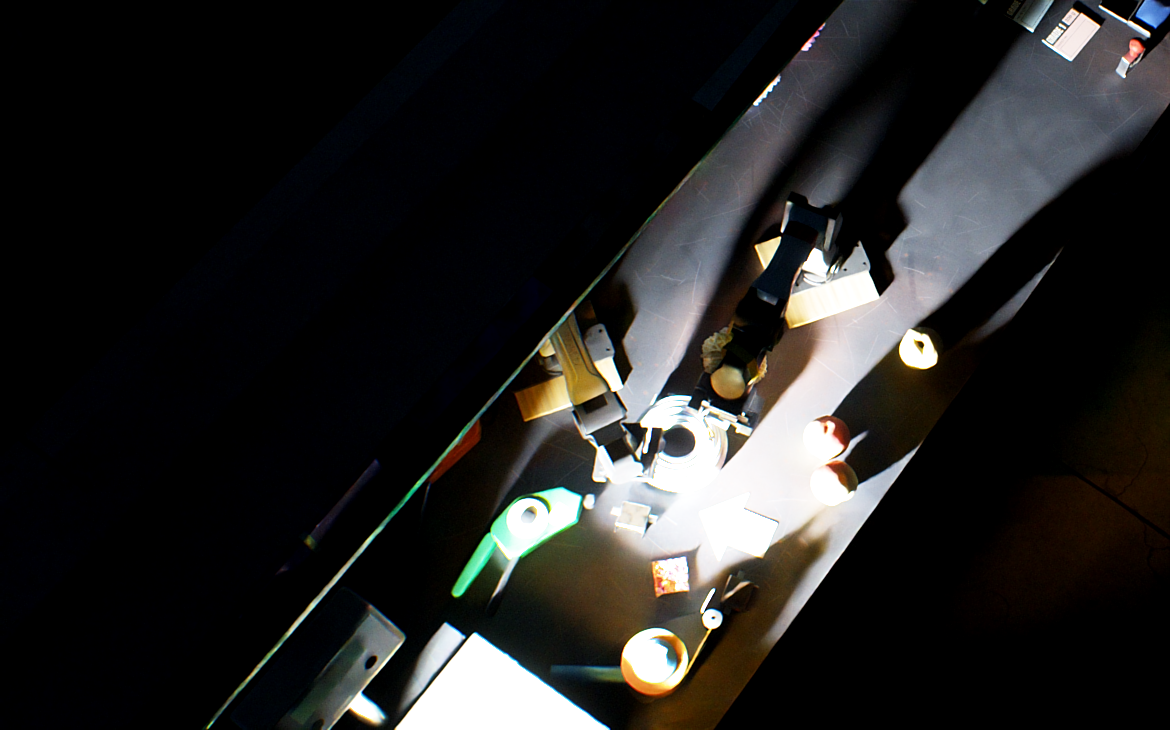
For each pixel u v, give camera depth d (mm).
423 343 1312
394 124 1301
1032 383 4192
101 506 1158
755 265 3296
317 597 2454
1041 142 3499
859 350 3258
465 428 2584
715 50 1462
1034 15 3616
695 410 2782
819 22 2955
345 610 2424
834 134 3435
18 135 3717
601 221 2712
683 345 3210
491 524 3024
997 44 3576
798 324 3252
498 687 2829
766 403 3189
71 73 3749
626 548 3043
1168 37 3647
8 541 1140
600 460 2882
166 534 1204
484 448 3076
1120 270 4351
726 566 3057
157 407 1190
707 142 2829
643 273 3255
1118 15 3647
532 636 2958
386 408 1295
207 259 1324
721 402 2784
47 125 3783
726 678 2979
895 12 3570
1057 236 3418
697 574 3043
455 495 3035
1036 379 4198
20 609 1124
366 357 1287
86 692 1173
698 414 2877
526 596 2984
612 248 2730
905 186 3412
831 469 3077
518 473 3067
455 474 3050
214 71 4045
